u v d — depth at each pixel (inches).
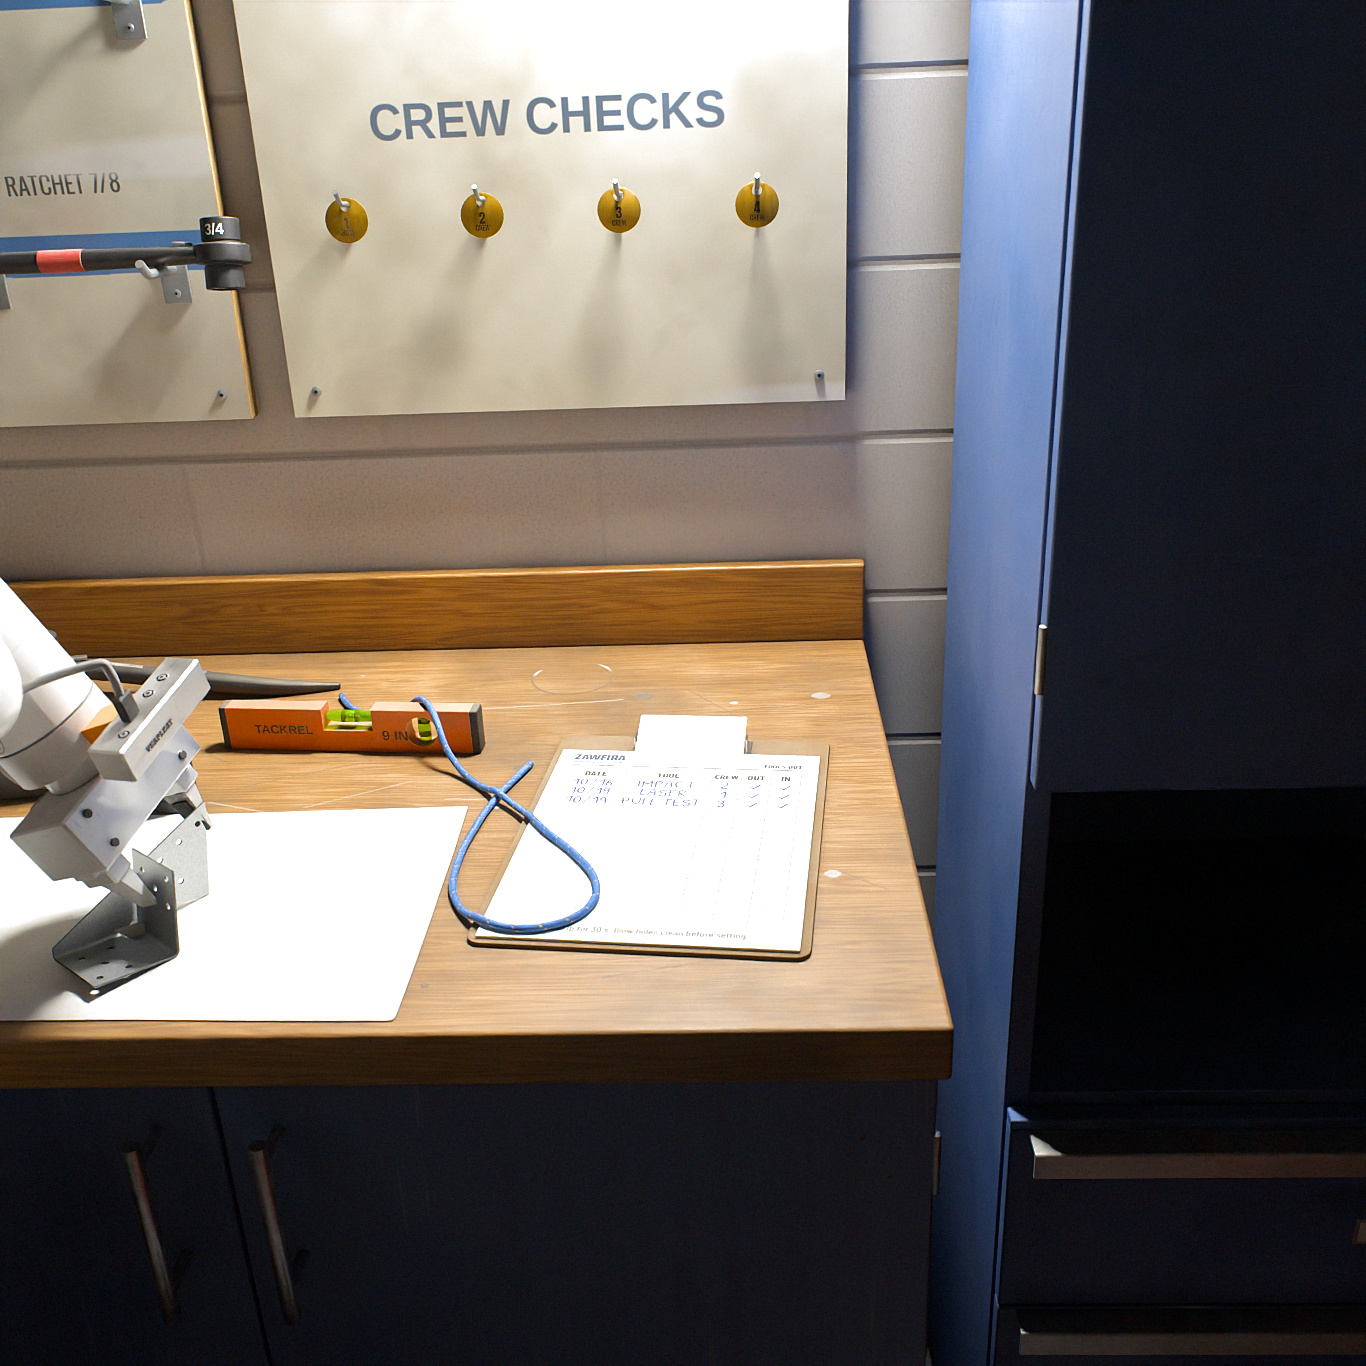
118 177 49.20
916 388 52.01
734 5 46.36
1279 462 35.14
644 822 42.12
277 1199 35.92
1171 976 49.46
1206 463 35.22
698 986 34.86
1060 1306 46.87
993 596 44.28
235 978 35.88
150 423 53.54
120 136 48.66
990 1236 47.55
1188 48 31.46
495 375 51.55
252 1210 38.05
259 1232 38.36
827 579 54.30
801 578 54.32
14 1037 34.10
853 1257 37.99
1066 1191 44.80
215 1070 34.18
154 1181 37.75
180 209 49.57
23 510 55.12
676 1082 35.82
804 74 47.12
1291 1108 43.75
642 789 44.05
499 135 48.22
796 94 47.38
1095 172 32.56
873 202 49.44
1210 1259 45.74
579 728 48.85
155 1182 37.77
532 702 51.03
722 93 47.45
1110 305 33.75
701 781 44.39
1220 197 32.69
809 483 53.60
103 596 55.62
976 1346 51.13
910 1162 36.60
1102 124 32.15
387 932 37.54
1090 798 57.38
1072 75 32.58
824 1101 35.90
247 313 51.74
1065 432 35.02
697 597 54.78
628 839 41.22
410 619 55.57
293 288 50.53
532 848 40.96
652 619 55.22
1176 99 31.88
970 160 46.72
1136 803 57.40
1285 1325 45.89
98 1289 39.43
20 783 35.15
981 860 47.66
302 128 48.35
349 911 38.57
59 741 34.42
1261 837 57.83
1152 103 31.93
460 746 47.28
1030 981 42.57
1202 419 34.78
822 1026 33.22
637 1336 39.45
